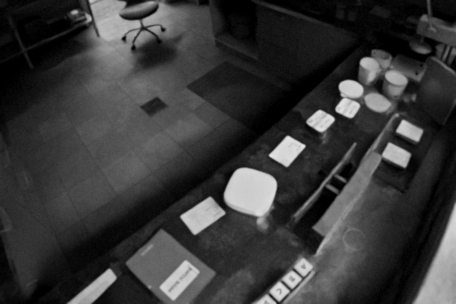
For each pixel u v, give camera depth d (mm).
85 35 3816
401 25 1908
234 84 2711
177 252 723
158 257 710
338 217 668
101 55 3332
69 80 2944
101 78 2940
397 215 756
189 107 2500
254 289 636
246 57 2996
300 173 943
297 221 734
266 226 793
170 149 2119
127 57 3252
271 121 2284
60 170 1956
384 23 1951
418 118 1081
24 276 725
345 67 1426
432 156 914
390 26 1910
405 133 987
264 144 1068
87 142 2198
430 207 725
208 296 627
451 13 1822
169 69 2998
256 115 2356
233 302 610
